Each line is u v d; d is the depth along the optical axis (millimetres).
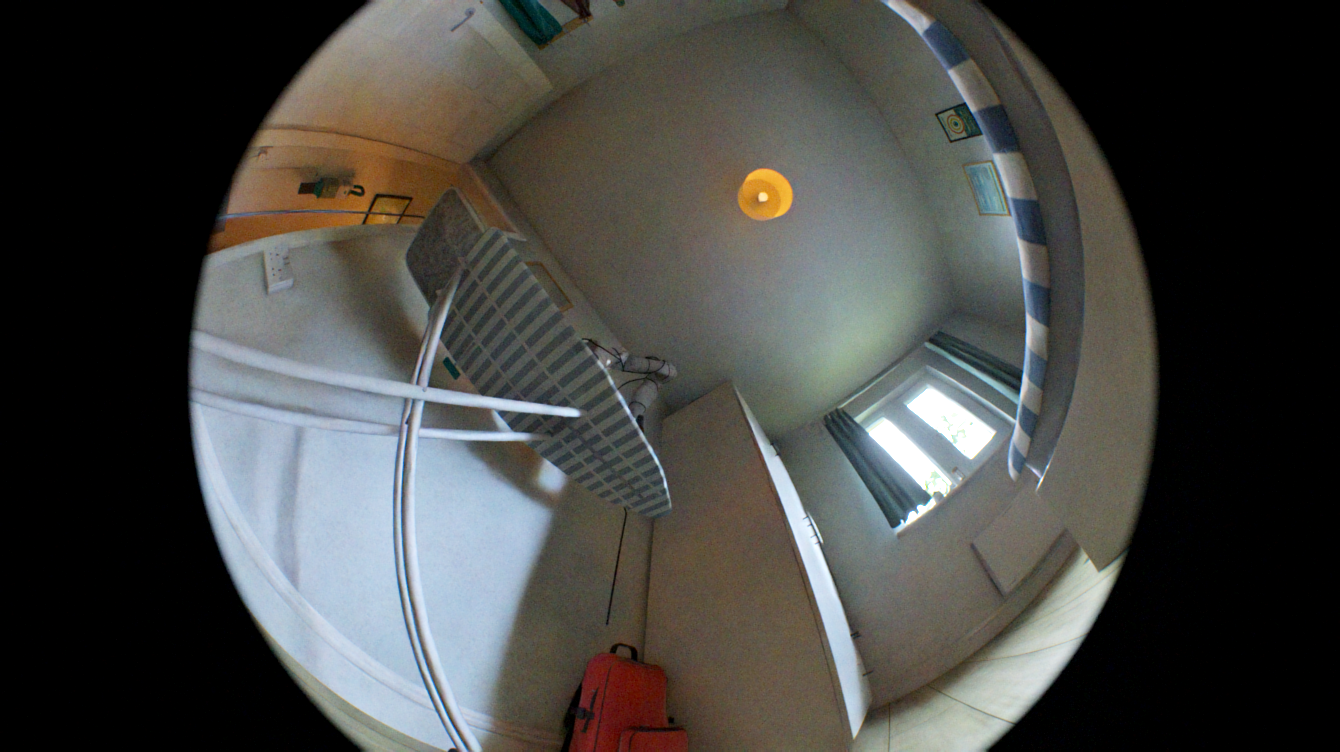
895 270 1869
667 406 2357
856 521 1395
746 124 1480
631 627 672
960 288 1751
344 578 144
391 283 536
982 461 912
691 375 2299
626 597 757
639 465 773
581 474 794
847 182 1609
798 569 619
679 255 1926
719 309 2082
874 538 1214
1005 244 915
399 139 580
